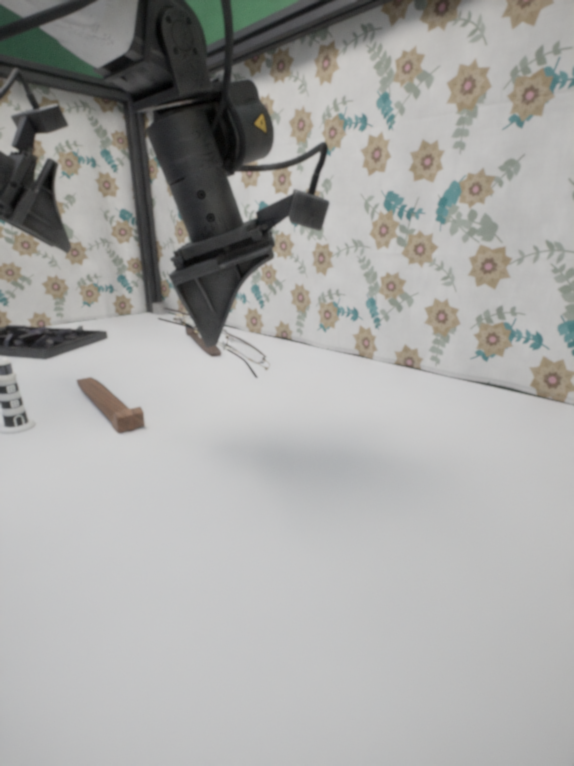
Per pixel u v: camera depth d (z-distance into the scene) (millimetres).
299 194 370
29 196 573
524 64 619
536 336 696
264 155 458
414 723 237
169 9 332
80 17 304
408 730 233
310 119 890
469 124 683
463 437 567
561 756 221
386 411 650
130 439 564
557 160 623
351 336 951
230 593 322
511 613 305
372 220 847
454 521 402
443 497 438
